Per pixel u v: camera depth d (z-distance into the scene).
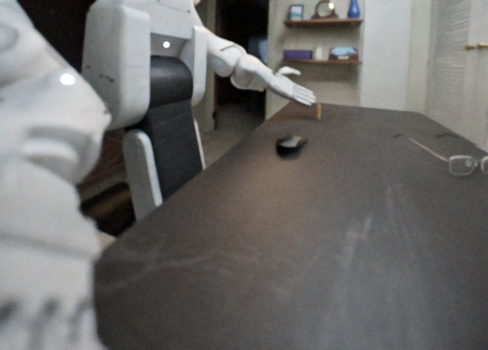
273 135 0.422
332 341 0.100
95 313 0.106
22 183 0.077
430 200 0.219
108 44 0.264
